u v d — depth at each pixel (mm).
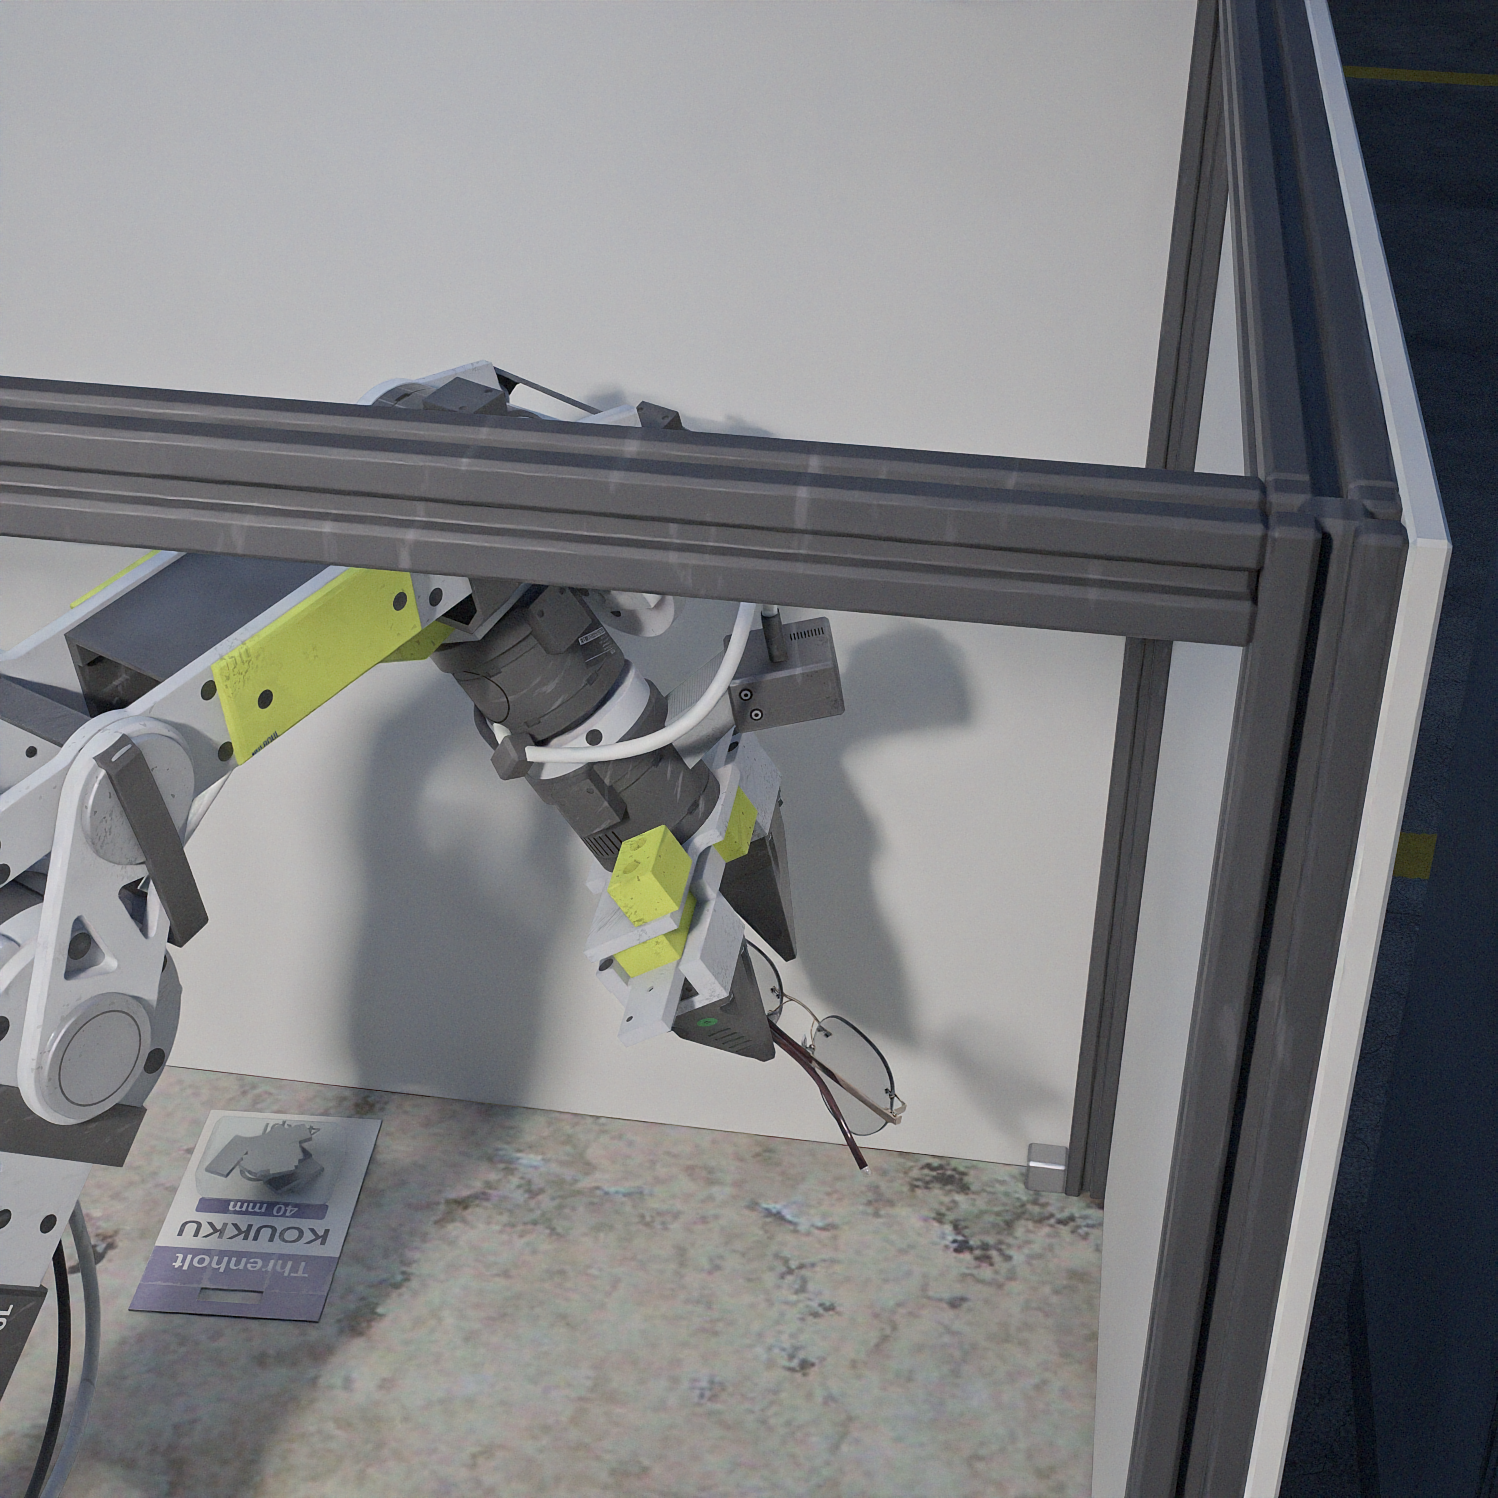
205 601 777
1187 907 779
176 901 753
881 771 1136
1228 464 790
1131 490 364
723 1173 1227
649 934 904
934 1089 1221
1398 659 357
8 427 375
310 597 771
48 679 770
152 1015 764
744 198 1011
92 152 1047
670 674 1128
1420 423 387
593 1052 1244
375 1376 1098
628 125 1004
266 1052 1278
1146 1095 916
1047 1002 1185
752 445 373
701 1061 1236
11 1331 762
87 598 782
